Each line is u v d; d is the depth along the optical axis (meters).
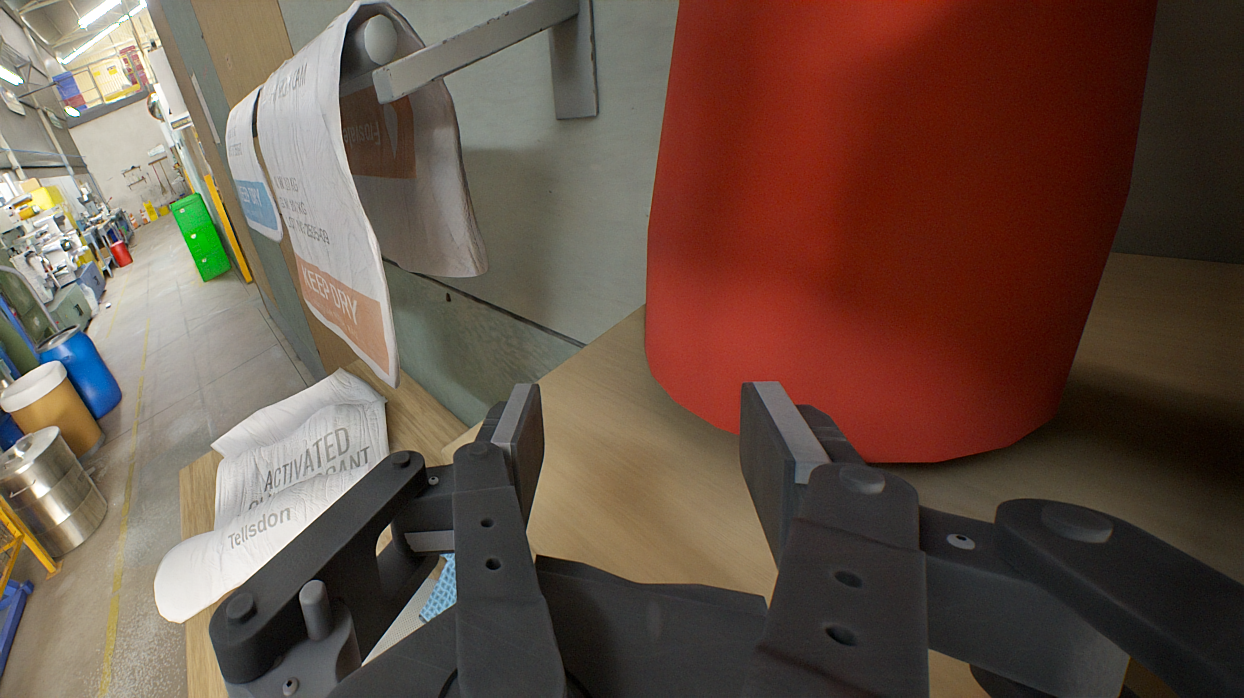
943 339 0.107
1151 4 0.087
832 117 0.103
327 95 0.304
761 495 0.099
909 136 0.097
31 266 5.477
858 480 0.072
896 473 0.134
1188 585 0.050
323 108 0.317
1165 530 0.104
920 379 0.112
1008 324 0.104
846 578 0.055
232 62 1.376
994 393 0.110
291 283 2.081
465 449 0.110
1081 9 0.084
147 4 3.000
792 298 0.119
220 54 1.491
